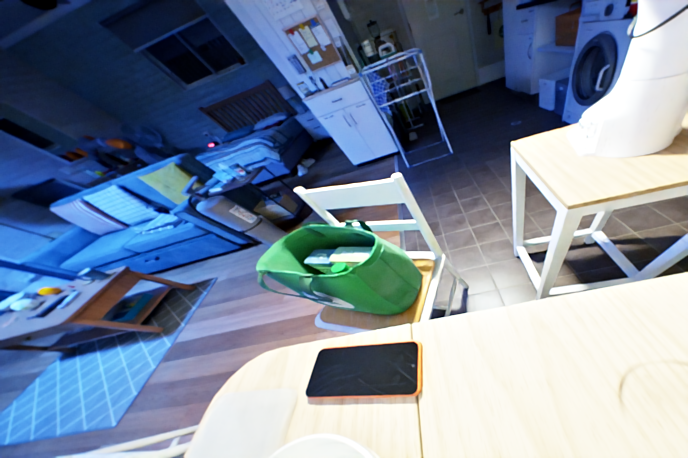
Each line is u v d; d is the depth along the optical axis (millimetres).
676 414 169
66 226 2728
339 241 598
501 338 242
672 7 263
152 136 3847
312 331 1205
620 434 170
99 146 2853
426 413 214
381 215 1815
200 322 1524
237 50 3047
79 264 1948
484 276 1139
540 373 211
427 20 3019
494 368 224
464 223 1462
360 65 2121
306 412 246
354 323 630
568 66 2188
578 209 394
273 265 538
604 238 949
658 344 201
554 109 2202
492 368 225
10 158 2542
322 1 1694
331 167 2998
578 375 202
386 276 464
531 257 1138
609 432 173
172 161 1802
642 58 315
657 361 193
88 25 2703
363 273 415
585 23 1427
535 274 924
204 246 1933
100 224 2080
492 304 1023
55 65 2964
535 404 196
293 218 2240
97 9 2608
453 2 2903
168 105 3493
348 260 510
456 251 1311
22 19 2513
